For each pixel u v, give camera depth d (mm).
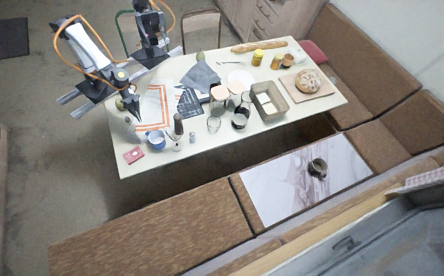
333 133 1751
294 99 1329
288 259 754
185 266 1073
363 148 1586
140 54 1327
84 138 1826
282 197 1317
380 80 1652
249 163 1899
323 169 1368
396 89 1567
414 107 1495
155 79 1292
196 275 837
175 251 1101
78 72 2182
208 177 1786
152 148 1066
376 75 1669
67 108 1953
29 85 2029
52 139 1786
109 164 1738
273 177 1377
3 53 2179
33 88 2017
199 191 1273
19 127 1804
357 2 1711
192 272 981
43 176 1628
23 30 2380
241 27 2514
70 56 2278
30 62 2170
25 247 1392
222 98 1065
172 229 1151
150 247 1096
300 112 1309
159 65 1358
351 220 857
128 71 1305
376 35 1654
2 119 1821
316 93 1380
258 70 1455
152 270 1047
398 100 1579
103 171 1704
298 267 723
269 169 1402
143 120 1134
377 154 1574
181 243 1122
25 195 1547
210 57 1461
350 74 1871
